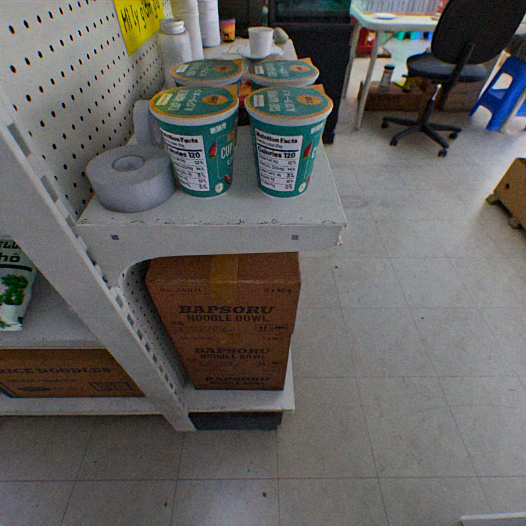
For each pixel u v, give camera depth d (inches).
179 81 14.53
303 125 11.67
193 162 12.92
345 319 50.26
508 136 97.72
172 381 28.28
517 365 45.11
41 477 35.12
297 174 13.60
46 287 25.69
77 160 14.80
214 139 12.30
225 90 13.10
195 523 32.53
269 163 13.24
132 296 21.17
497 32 65.74
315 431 38.77
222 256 21.18
